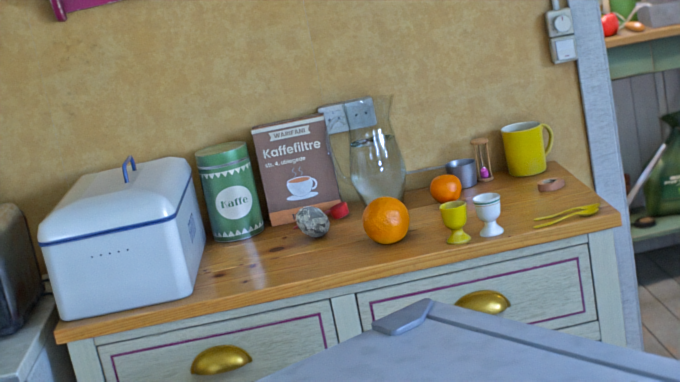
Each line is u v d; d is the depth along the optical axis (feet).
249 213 6.755
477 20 6.959
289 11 6.877
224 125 7.017
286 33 6.908
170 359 5.839
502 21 6.969
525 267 5.845
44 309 6.276
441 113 7.082
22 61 6.845
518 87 7.073
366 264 5.796
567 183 6.526
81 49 6.852
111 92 6.925
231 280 5.999
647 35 11.328
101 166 7.029
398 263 5.757
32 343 5.718
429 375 4.300
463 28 6.965
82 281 5.784
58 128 6.956
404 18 6.929
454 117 7.093
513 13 6.961
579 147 7.187
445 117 7.090
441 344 4.581
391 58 6.983
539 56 7.034
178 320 5.798
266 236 6.737
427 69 7.012
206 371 5.781
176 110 6.977
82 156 7.007
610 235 5.834
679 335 10.824
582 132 7.166
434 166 7.159
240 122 7.019
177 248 5.788
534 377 4.080
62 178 7.032
